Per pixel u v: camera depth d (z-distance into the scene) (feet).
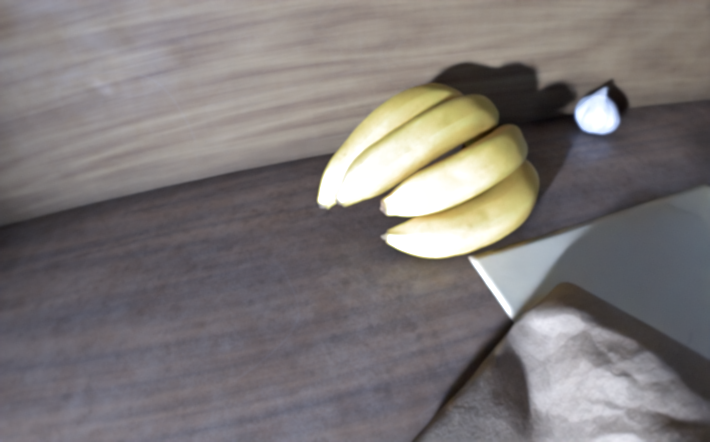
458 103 0.878
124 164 1.198
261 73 1.120
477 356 0.683
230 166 1.295
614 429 0.458
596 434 0.477
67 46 0.930
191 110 1.142
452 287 0.819
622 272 0.796
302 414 0.628
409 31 1.129
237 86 1.128
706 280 0.745
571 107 1.428
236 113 1.182
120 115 1.095
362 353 0.713
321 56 1.126
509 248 0.894
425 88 0.972
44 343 0.781
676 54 1.352
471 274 0.843
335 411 0.628
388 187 0.865
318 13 1.044
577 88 1.376
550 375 0.599
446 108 0.860
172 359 0.733
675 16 1.239
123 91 1.052
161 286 0.901
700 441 0.372
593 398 0.510
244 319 0.801
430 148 0.840
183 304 0.849
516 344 0.652
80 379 0.704
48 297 0.901
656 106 1.490
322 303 0.818
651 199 0.989
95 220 1.167
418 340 0.724
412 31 1.131
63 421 0.631
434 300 0.796
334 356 0.714
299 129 1.265
